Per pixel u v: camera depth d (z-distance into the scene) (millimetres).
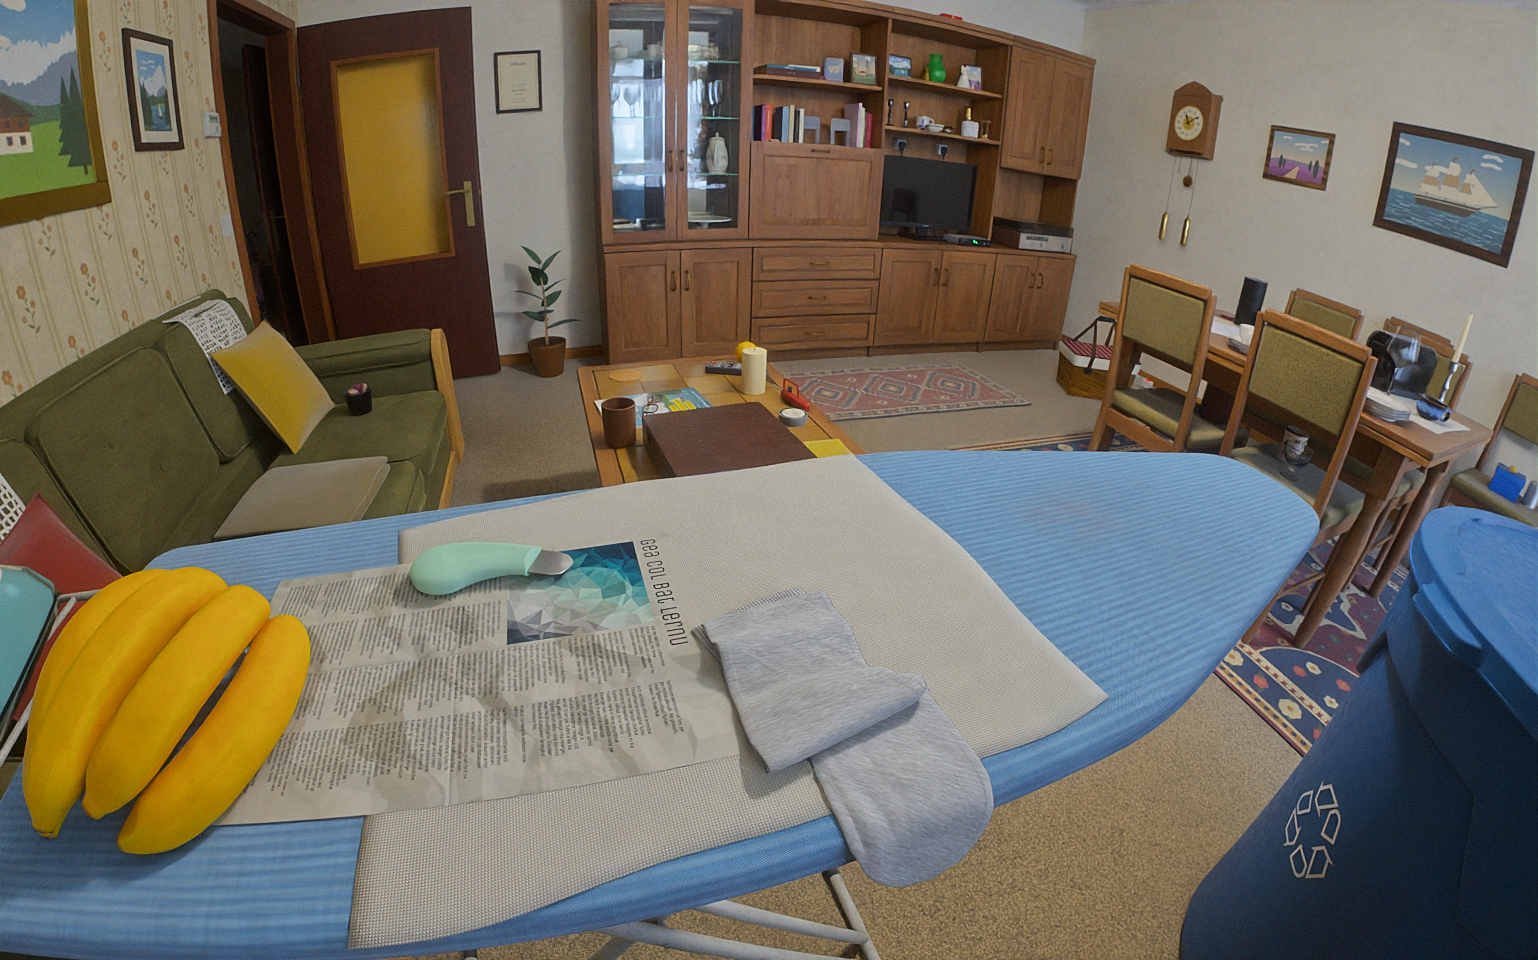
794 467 558
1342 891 520
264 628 292
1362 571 1867
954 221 3723
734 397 1707
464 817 252
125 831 192
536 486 2318
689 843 250
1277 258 2646
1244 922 693
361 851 229
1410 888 422
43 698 194
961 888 1027
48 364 933
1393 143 1830
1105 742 299
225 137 1704
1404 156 1803
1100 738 299
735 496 511
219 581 289
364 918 202
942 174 3536
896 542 458
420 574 382
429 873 225
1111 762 1259
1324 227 2331
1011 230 3731
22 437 763
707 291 3277
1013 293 3863
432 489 1806
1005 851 1089
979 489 533
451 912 211
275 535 440
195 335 1359
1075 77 3272
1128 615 384
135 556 978
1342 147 2101
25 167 773
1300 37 2091
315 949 191
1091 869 1033
